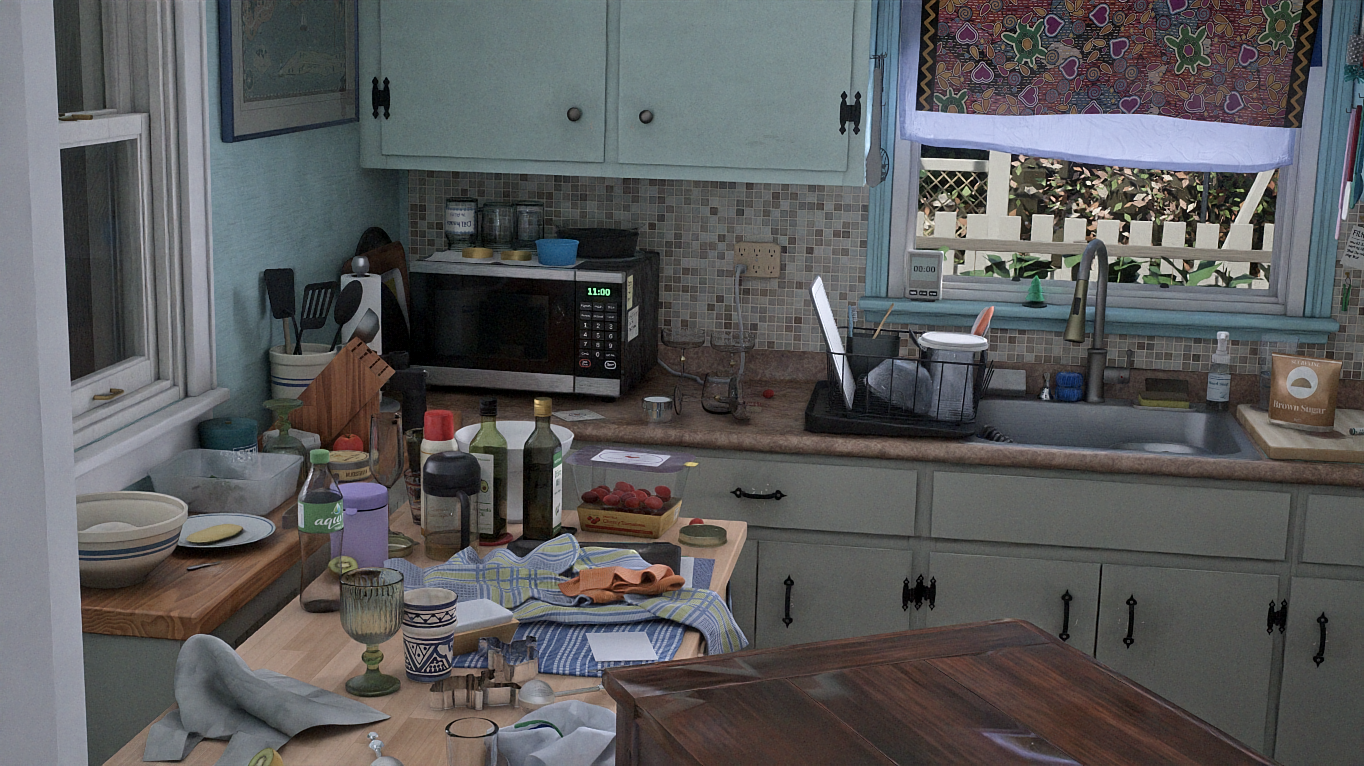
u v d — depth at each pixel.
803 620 3.934
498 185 4.479
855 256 4.377
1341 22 4.094
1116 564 3.815
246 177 3.540
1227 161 4.098
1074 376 4.258
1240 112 4.064
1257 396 4.280
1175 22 4.044
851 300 4.400
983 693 1.483
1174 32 4.049
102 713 2.644
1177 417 4.211
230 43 3.369
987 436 4.215
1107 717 1.438
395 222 4.510
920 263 4.318
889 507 3.854
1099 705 1.463
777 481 3.881
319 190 3.954
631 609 2.662
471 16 4.088
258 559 2.843
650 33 4.034
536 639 2.587
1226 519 3.750
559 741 2.102
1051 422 4.256
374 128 4.186
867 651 1.575
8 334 0.817
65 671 0.998
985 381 4.318
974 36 4.118
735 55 4.014
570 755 2.095
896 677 1.514
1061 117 4.130
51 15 0.945
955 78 4.144
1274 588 3.761
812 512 3.882
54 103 0.953
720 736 1.381
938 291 4.323
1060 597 3.835
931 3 4.120
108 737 2.651
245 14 3.448
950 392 4.127
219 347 3.453
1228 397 4.173
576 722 2.195
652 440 3.890
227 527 2.952
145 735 2.224
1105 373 4.242
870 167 4.044
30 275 0.834
